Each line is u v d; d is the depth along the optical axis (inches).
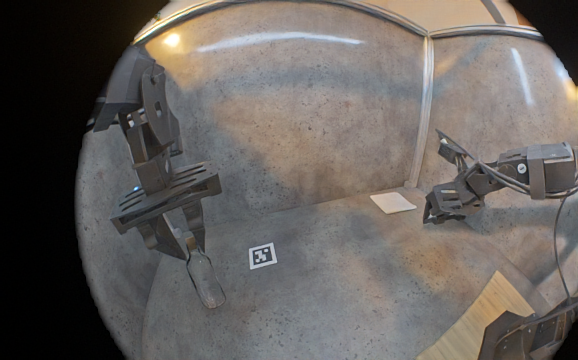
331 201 22.66
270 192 18.48
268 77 11.47
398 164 24.21
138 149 2.00
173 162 10.93
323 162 19.25
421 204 22.31
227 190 15.90
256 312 9.14
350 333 8.43
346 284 11.96
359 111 17.25
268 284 11.46
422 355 6.08
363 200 23.00
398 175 25.50
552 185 2.22
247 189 17.00
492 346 4.33
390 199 22.72
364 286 11.77
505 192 11.86
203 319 7.25
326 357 6.88
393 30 11.48
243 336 7.23
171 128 2.98
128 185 6.28
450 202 8.27
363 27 10.67
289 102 13.87
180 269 10.48
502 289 8.38
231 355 5.66
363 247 15.47
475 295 9.29
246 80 10.70
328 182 21.06
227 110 11.55
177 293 8.16
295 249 15.05
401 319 9.04
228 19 5.22
